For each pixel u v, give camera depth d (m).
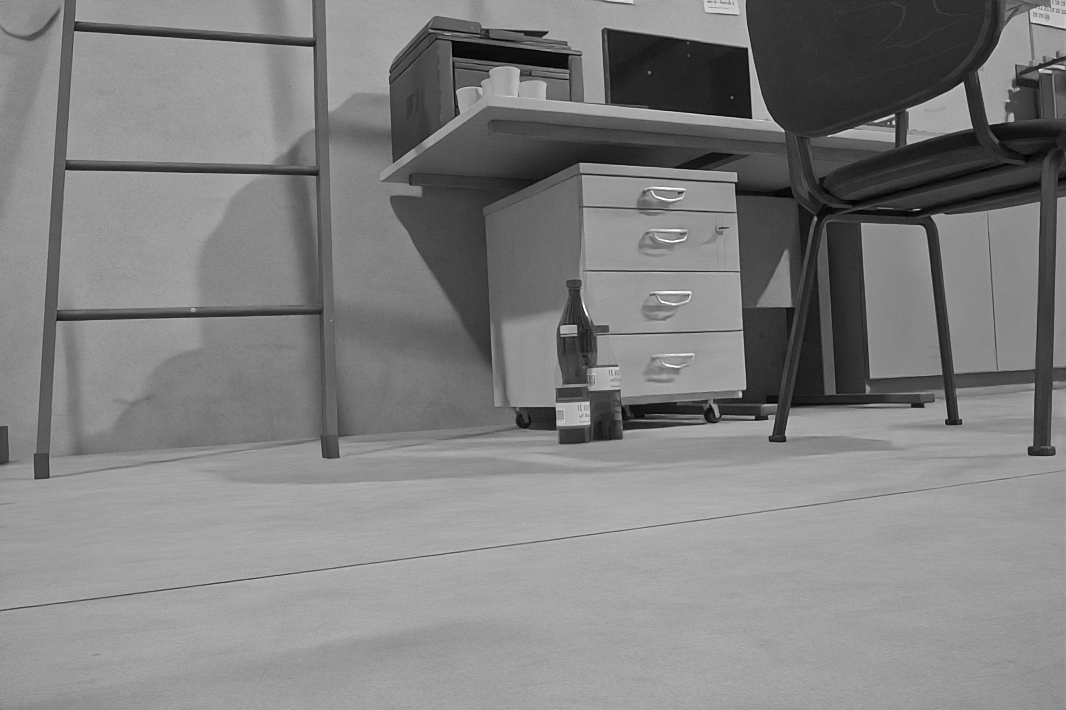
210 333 2.530
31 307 2.347
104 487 1.437
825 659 0.417
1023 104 3.996
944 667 0.397
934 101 3.761
